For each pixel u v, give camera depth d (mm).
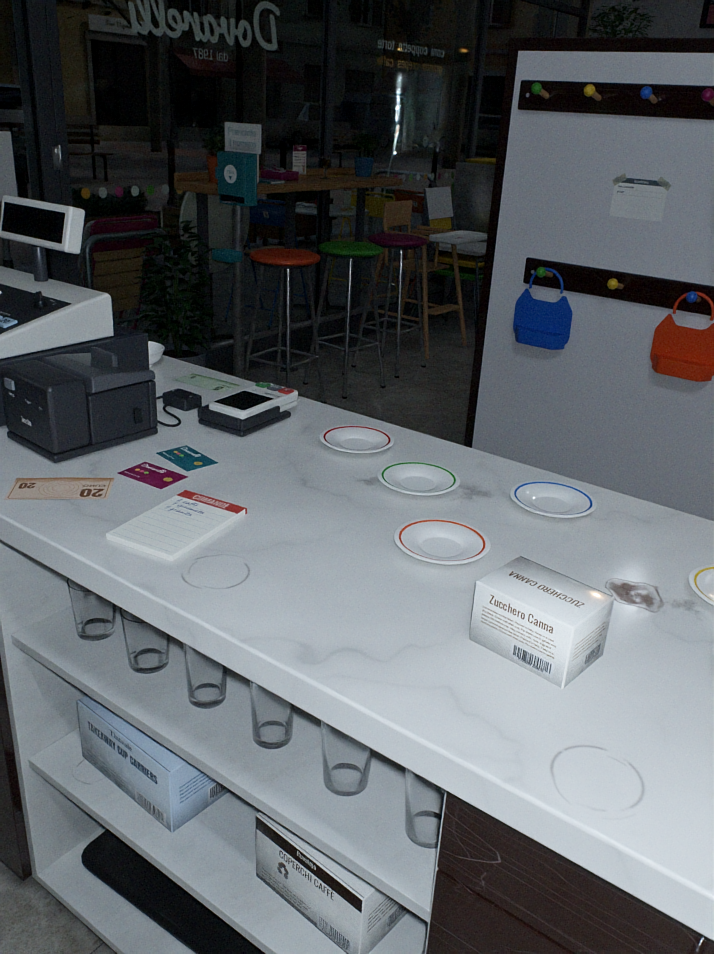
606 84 2270
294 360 5027
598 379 2549
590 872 702
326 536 1040
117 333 1468
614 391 2530
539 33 32408
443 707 753
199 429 1354
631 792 670
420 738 715
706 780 687
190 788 1278
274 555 990
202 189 3845
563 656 774
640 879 617
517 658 813
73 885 1486
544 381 2659
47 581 1333
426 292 5055
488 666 813
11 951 1492
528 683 792
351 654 819
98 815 1306
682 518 1144
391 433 1384
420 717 739
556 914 739
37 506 1073
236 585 924
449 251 5535
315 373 4806
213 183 3915
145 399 1274
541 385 2670
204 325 3903
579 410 2617
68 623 1338
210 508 1077
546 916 747
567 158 2408
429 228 5357
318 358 4209
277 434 1352
